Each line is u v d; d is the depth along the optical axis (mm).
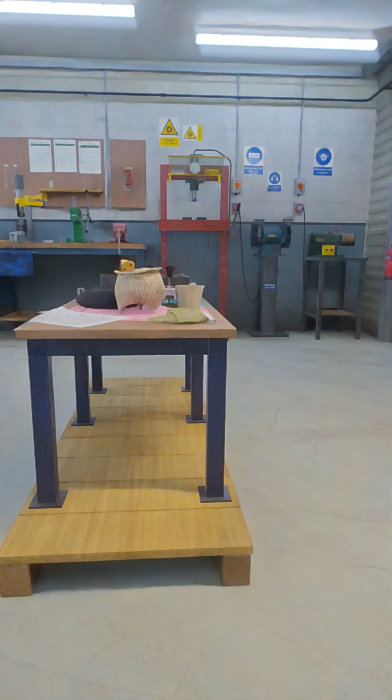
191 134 4605
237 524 1188
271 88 4592
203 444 1694
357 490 1582
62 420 2238
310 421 2247
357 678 874
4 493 1546
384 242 4508
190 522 1195
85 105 4495
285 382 2947
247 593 1094
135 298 1401
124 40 4060
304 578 1146
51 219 4689
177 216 4758
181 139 4611
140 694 839
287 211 4815
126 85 4507
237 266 4899
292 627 994
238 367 3341
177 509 1260
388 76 4408
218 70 4470
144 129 4571
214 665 900
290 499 1521
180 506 1272
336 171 4764
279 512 1442
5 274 4053
